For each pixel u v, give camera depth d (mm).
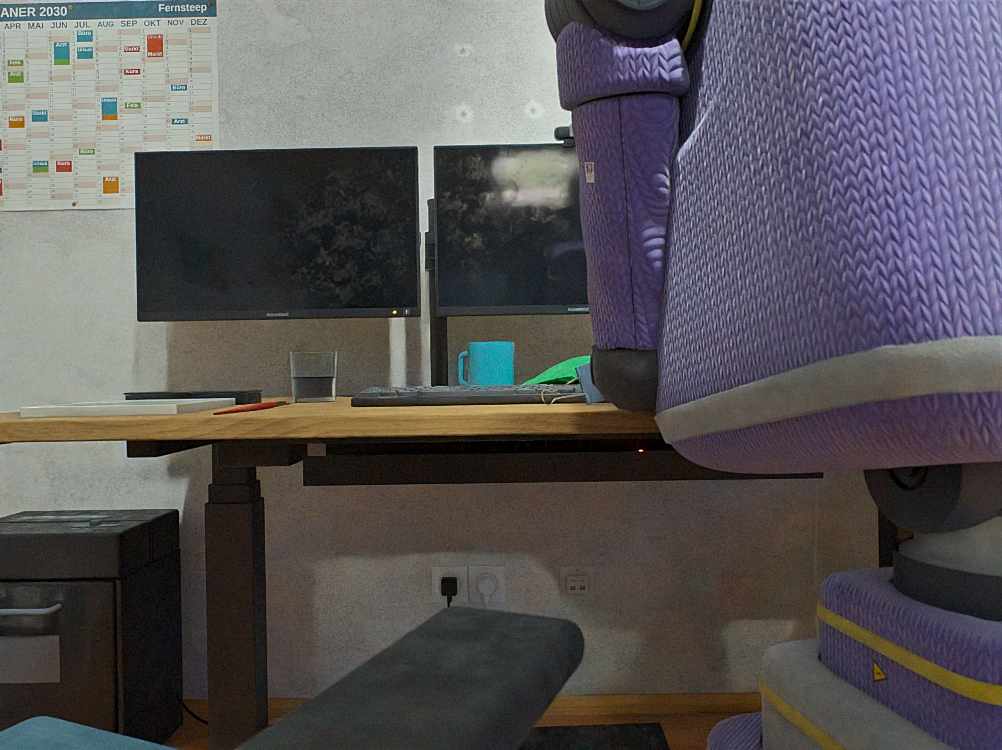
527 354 1641
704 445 569
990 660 438
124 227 1651
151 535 1484
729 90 485
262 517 1203
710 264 517
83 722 1365
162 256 1350
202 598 1651
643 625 1639
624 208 577
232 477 1166
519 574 1642
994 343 347
